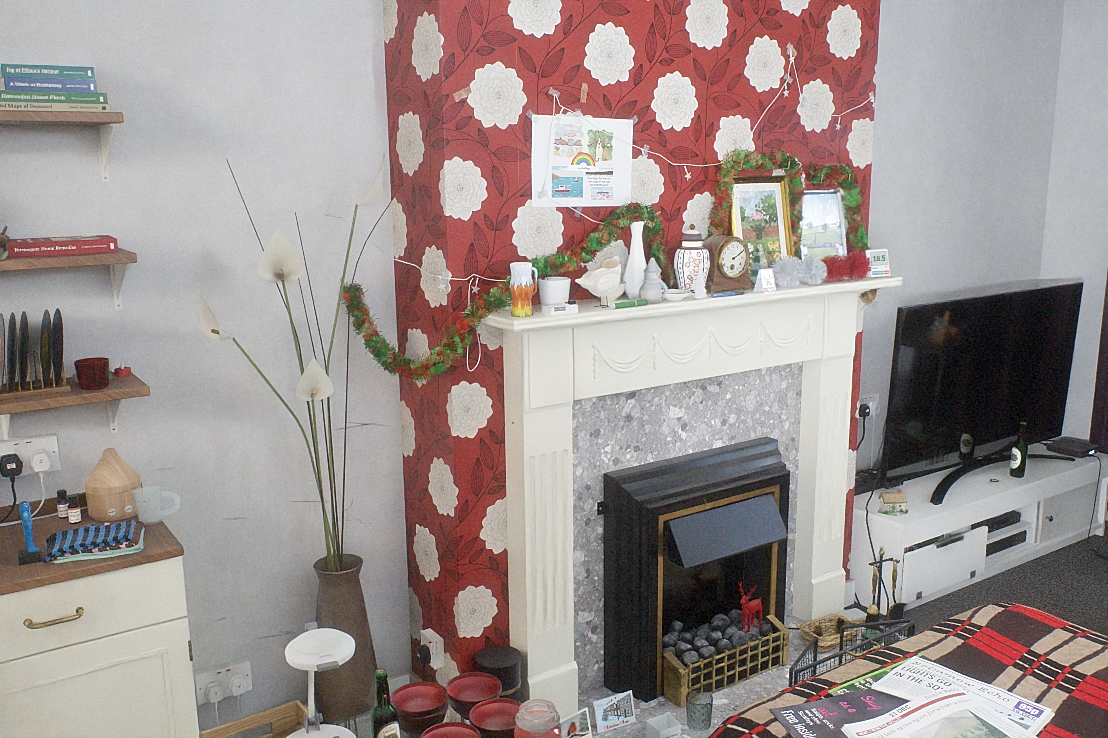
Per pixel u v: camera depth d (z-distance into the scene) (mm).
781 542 3126
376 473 2835
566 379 2621
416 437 2776
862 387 3998
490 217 2537
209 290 2488
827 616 3314
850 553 3609
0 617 1975
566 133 2623
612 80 2679
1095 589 3751
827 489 3333
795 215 3086
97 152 2294
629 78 2710
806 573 3371
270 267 2283
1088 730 1989
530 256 2625
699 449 3064
